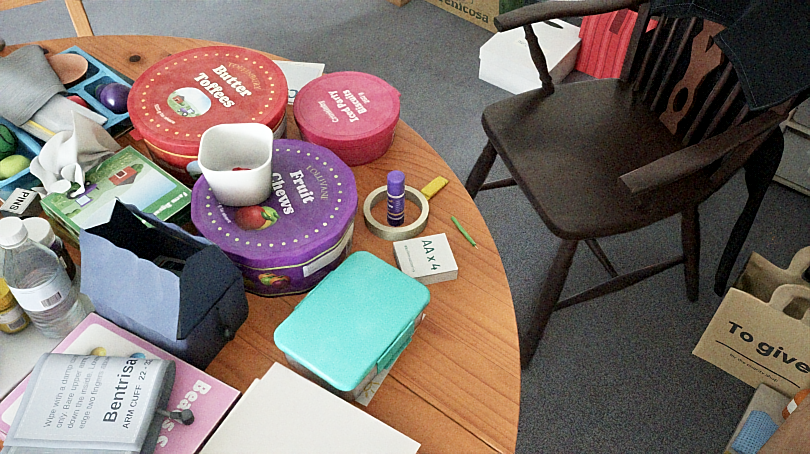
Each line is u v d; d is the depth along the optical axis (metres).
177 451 0.769
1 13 2.706
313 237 0.905
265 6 2.762
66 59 1.223
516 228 2.054
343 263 0.923
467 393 0.873
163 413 0.783
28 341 0.902
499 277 0.987
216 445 0.772
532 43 1.661
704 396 1.721
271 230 0.911
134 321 0.838
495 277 0.987
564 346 1.805
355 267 0.919
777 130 1.497
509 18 1.618
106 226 0.830
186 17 2.707
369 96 1.133
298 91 1.234
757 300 1.580
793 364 1.625
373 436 0.781
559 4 1.635
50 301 0.852
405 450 0.771
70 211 0.976
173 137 1.015
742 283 1.735
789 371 1.644
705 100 1.609
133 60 1.288
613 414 1.687
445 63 2.547
